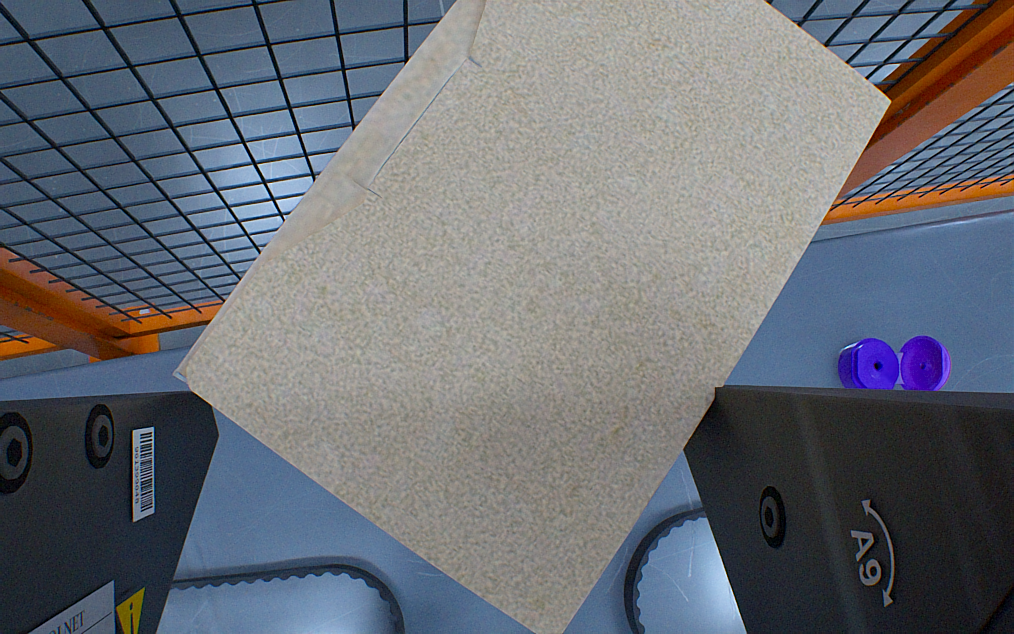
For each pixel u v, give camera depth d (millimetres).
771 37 131
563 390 121
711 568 456
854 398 79
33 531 73
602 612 444
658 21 130
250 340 118
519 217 124
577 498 119
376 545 439
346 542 437
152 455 106
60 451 80
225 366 116
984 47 716
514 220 124
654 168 126
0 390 432
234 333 117
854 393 89
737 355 125
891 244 513
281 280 120
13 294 871
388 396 119
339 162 124
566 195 125
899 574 70
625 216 125
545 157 125
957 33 712
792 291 498
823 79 132
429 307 121
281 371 118
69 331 1044
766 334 490
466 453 118
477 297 122
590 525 119
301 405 117
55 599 77
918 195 1389
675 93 128
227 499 435
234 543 430
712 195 127
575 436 120
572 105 127
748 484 109
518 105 126
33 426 74
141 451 102
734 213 127
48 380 436
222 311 119
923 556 66
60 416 80
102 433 89
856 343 482
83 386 438
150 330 1194
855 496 79
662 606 448
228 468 438
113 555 92
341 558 435
